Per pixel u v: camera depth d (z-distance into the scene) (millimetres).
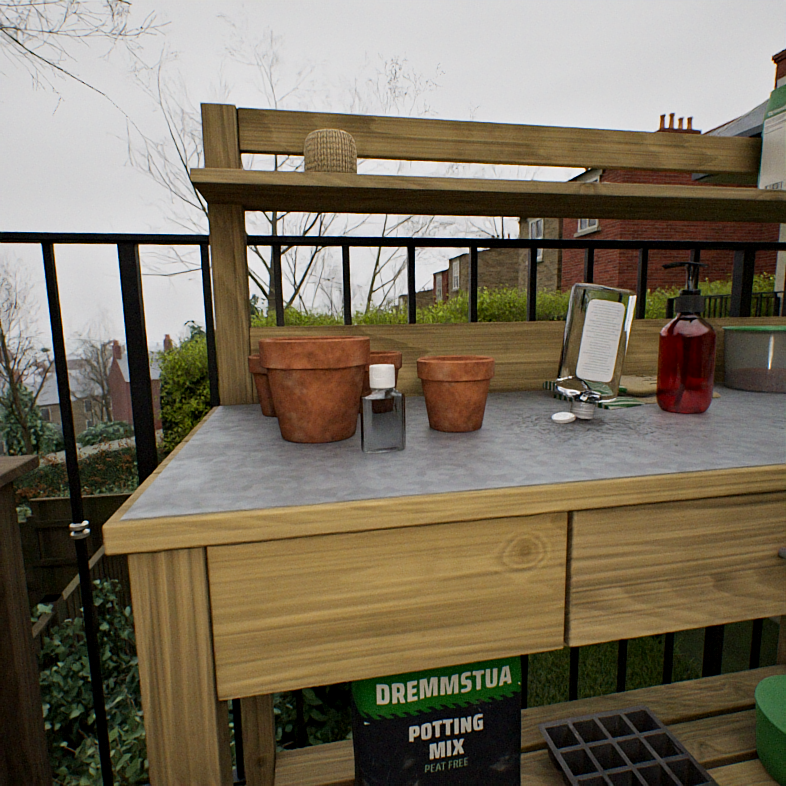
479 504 379
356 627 389
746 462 438
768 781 843
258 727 873
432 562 394
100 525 6553
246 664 376
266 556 368
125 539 333
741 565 450
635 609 434
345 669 392
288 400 521
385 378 482
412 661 403
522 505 386
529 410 697
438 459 464
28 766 747
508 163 841
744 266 1021
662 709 1000
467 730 710
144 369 830
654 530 427
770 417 623
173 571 351
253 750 877
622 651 1103
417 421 636
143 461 849
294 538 370
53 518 6465
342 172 704
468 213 845
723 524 440
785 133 849
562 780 851
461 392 556
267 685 382
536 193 716
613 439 527
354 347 518
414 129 795
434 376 556
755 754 902
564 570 418
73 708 3005
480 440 533
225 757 401
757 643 1174
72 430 832
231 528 345
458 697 702
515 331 864
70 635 3182
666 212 866
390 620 394
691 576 441
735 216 912
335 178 659
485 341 856
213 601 365
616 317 603
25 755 744
